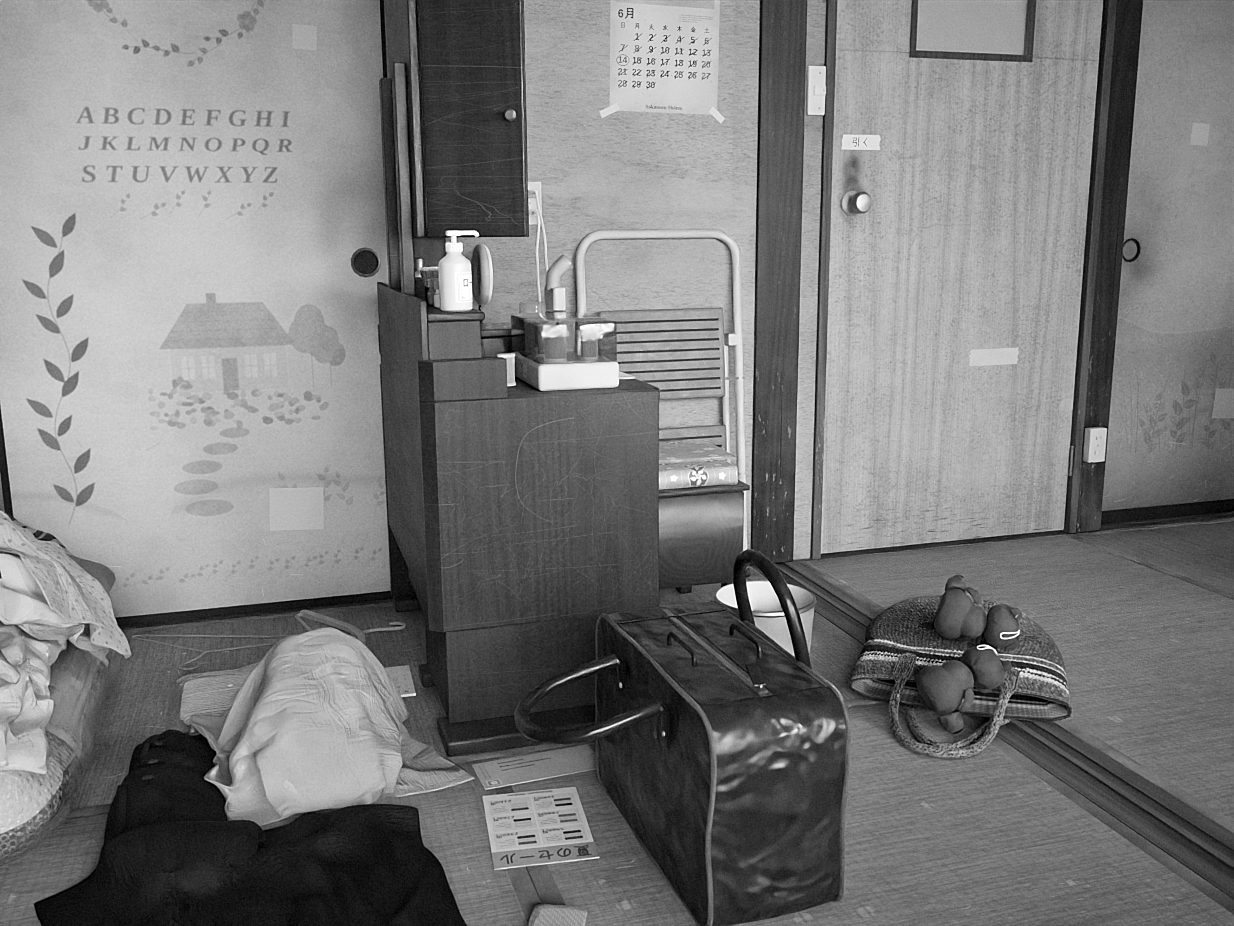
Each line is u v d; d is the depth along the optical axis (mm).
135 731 2017
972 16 2897
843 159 2851
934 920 1454
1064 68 2987
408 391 2064
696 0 2660
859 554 3068
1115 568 2934
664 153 2708
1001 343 3090
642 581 2004
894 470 3067
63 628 1903
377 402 2630
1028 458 3188
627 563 1989
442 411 1842
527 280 2669
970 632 2141
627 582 1996
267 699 1787
